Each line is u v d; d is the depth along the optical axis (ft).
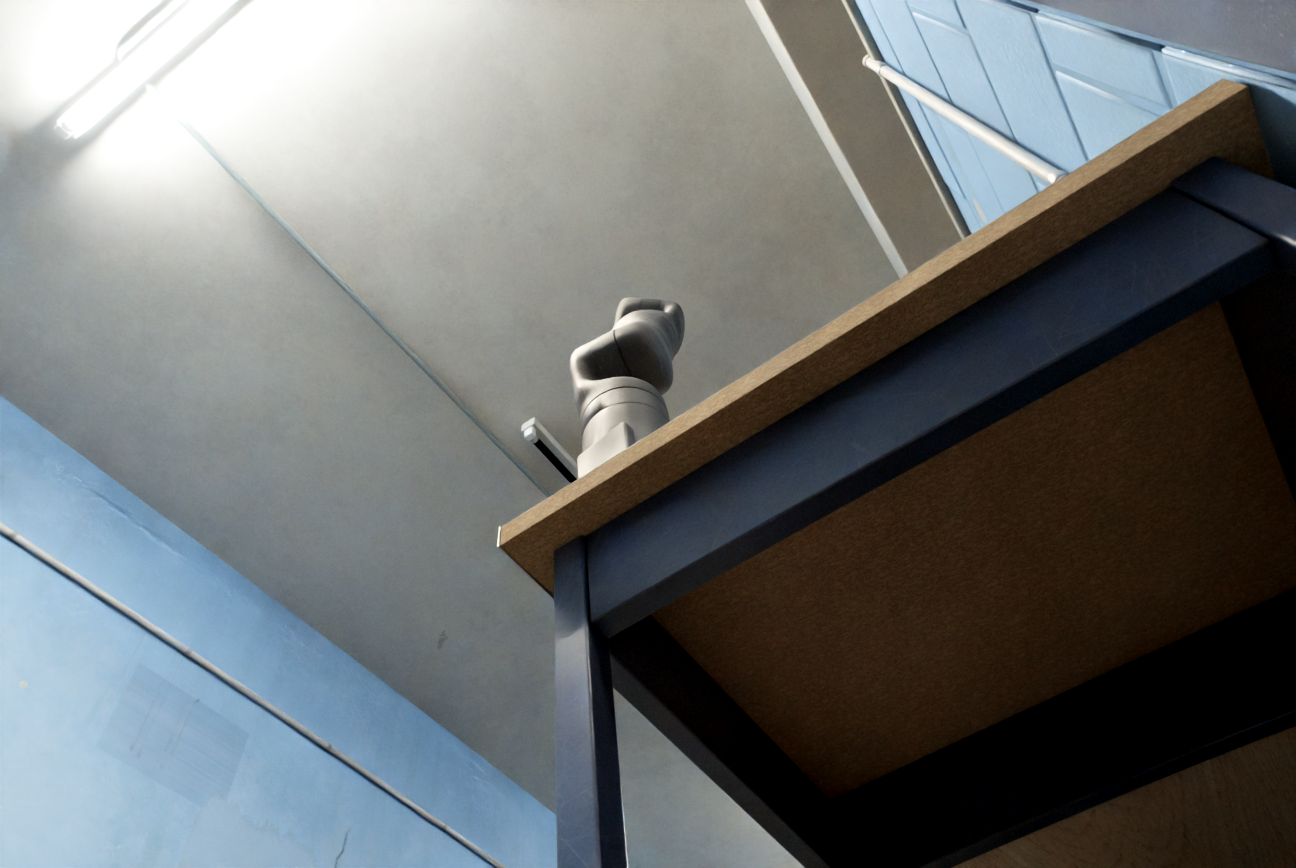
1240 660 2.656
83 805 7.758
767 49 8.099
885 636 2.698
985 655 2.774
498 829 12.301
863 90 7.459
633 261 9.046
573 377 3.179
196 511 10.220
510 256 8.914
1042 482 2.431
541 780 13.217
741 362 9.770
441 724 12.413
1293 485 2.460
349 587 10.994
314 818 9.735
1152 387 2.296
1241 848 2.884
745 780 2.504
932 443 1.927
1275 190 1.801
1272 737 2.603
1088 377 2.264
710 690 2.653
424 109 8.128
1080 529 2.531
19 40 7.621
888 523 2.465
